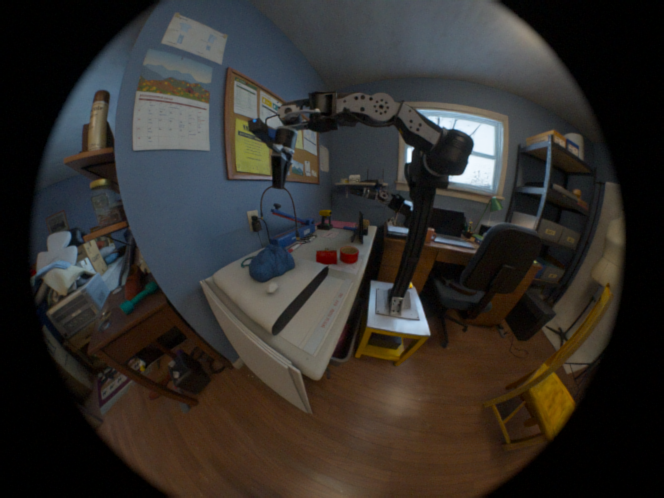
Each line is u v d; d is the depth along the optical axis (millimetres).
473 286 444
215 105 279
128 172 123
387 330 475
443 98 580
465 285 468
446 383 401
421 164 307
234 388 440
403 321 502
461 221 757
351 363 659
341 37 324
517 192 527
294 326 268
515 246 268
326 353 211
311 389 511
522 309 422
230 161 428
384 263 898
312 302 342
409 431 237
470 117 544
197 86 179
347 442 245
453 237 783
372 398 444
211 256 452
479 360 426
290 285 331
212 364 533
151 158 173
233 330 284
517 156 414
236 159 453
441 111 659
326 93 176
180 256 331
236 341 342
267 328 227
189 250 362
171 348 479
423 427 231
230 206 500
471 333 637
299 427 313
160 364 355
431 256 717
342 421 346
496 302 533
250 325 258
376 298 650
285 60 409
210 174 381
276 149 214
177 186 281
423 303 1070
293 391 238
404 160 1058
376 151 1118
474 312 453
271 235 780
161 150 193
